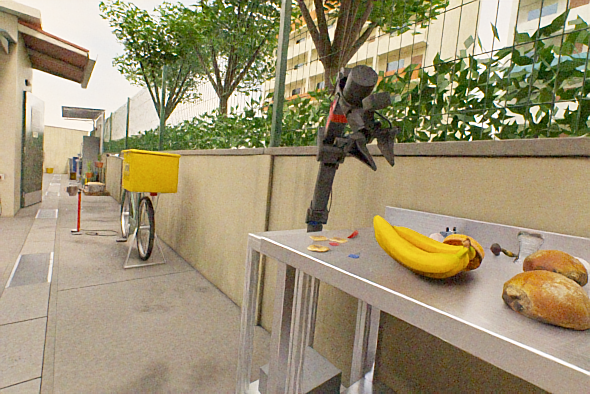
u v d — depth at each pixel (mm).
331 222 1406
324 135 891
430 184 1033
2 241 3103
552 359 300
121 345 1545
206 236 2604
